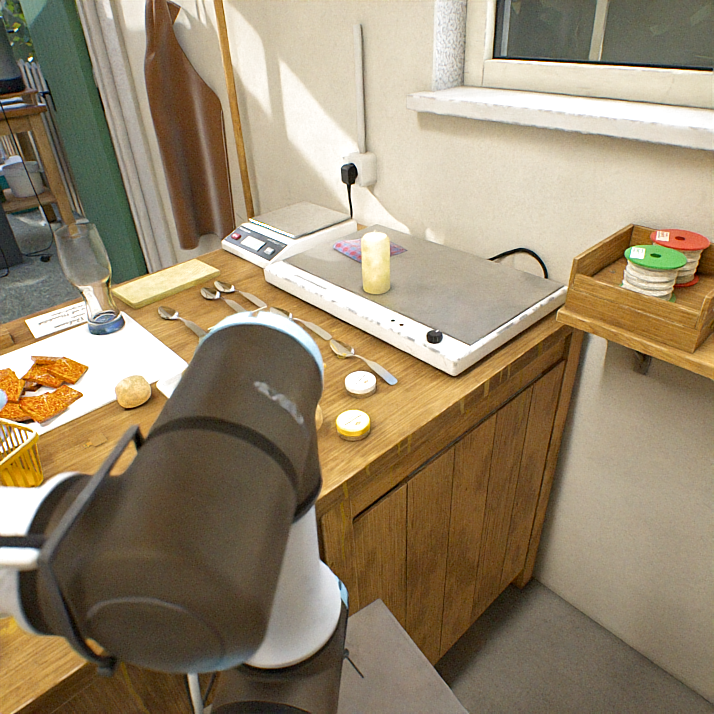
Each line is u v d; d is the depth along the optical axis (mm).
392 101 1181
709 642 1141
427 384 831
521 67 1038
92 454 735
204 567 178
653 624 1238
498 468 1032
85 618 188
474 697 1243
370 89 1213
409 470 815
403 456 752
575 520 1288
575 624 1375
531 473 1172
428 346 846
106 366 908
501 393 933
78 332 1008
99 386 861
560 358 1063
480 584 1225
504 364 866
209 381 254
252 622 188
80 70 2145
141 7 1789
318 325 995
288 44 1346
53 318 1063
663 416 1013
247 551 193
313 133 1415
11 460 618
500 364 866
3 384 803
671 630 1206
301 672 370
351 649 580
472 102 985
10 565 173
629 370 1026
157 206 2311
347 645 583
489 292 975
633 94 914
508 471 1074
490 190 1091
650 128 787
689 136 754
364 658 571
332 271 1079
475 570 1165
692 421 974
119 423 787
